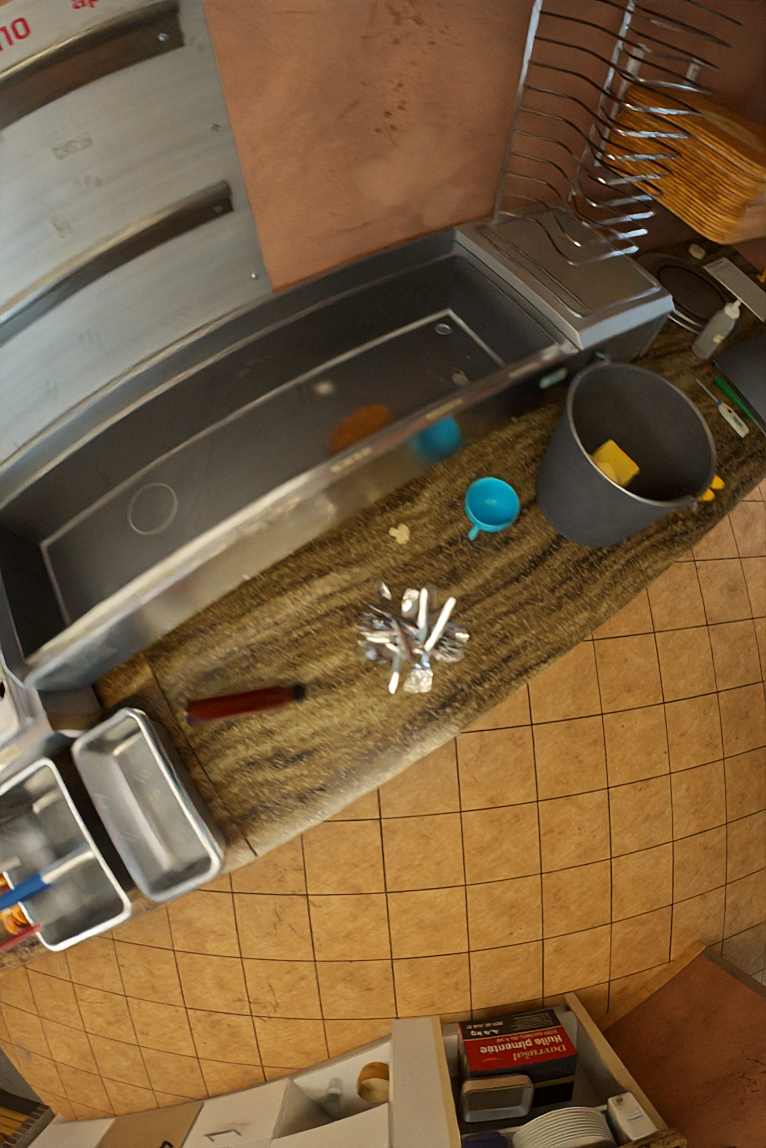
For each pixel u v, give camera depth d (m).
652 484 0.856
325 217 0.620
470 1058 1.005
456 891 1.474
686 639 1.725
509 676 0.826
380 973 1.378
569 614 0.857
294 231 0.616
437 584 0.871
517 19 0.366
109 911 0.630
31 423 0.608
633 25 0.390
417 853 1.515
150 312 0.596
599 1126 0.620
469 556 0.886
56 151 0.298
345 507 0.741
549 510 0.873
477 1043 1.083
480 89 0.486
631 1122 0.590
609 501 0.686
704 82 0.544
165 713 0.801
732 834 1.495
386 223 0.694
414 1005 1.337
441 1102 0.843
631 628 1.737
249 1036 1.273
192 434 0.846
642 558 0.889
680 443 0.748
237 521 0.652
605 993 1.325
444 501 0.916
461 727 0.802
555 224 0.777
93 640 0.586
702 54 0.461
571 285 0.719
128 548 0.800
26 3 0.125
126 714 0.683
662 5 0.342
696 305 1.091
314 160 0.510
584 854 1.503
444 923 1.438
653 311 0.729
